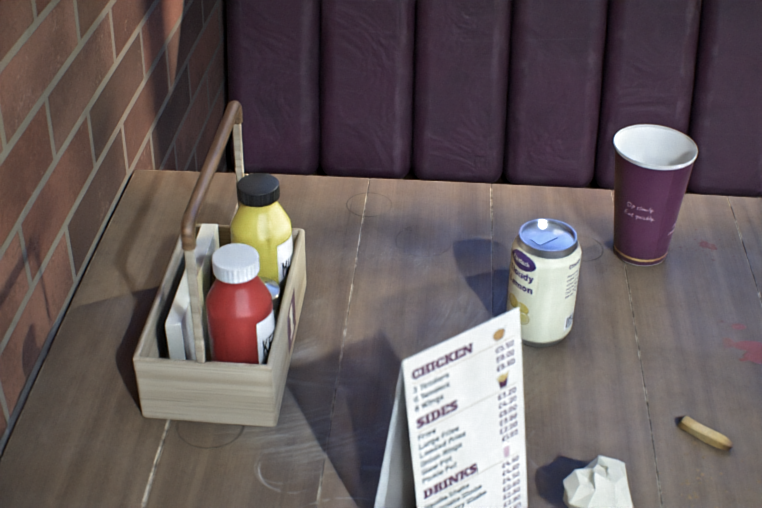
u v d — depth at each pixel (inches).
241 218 42.61
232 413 39.84
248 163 76.17
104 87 49.68
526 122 73.60
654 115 72.72
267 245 42.60
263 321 39.07
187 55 65.29
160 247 49.35
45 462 38.25
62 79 43.96
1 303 38.70
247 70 73.46
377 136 74.74
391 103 73.73
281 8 71.58
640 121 72.97
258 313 38.78
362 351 43.65
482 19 70.97
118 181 52.82
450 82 72.86
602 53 71.86
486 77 72.54
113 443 39.18
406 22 71.62
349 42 72.22
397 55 72.38
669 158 48.12
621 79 71.90
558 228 42.79
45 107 42.23
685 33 70.29
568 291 42.43
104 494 37.10
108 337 44.12
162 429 39.86
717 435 39.05
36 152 41.57
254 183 42.33
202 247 43.21
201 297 42.21
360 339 44.26
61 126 44.25
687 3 69.45
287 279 42.86
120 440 39.32
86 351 43.37
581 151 74.15
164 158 61.40
